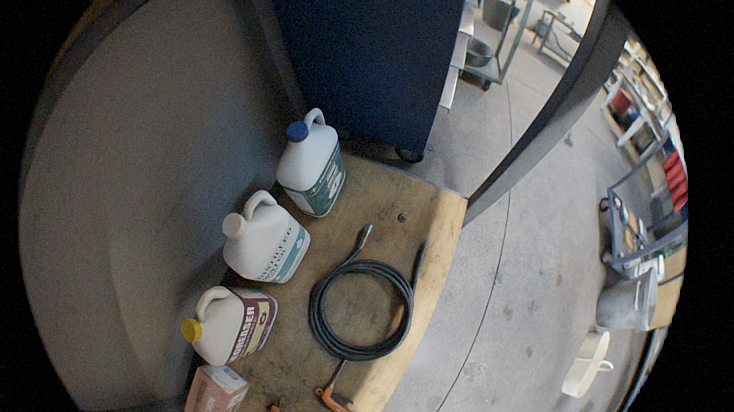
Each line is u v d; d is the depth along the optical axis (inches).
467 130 35.56
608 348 13.45
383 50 15.46
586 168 30.54
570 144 32.16
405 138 25.53
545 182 30.33
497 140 34.39
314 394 16.75
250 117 20.17
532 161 12.40
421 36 12.62
